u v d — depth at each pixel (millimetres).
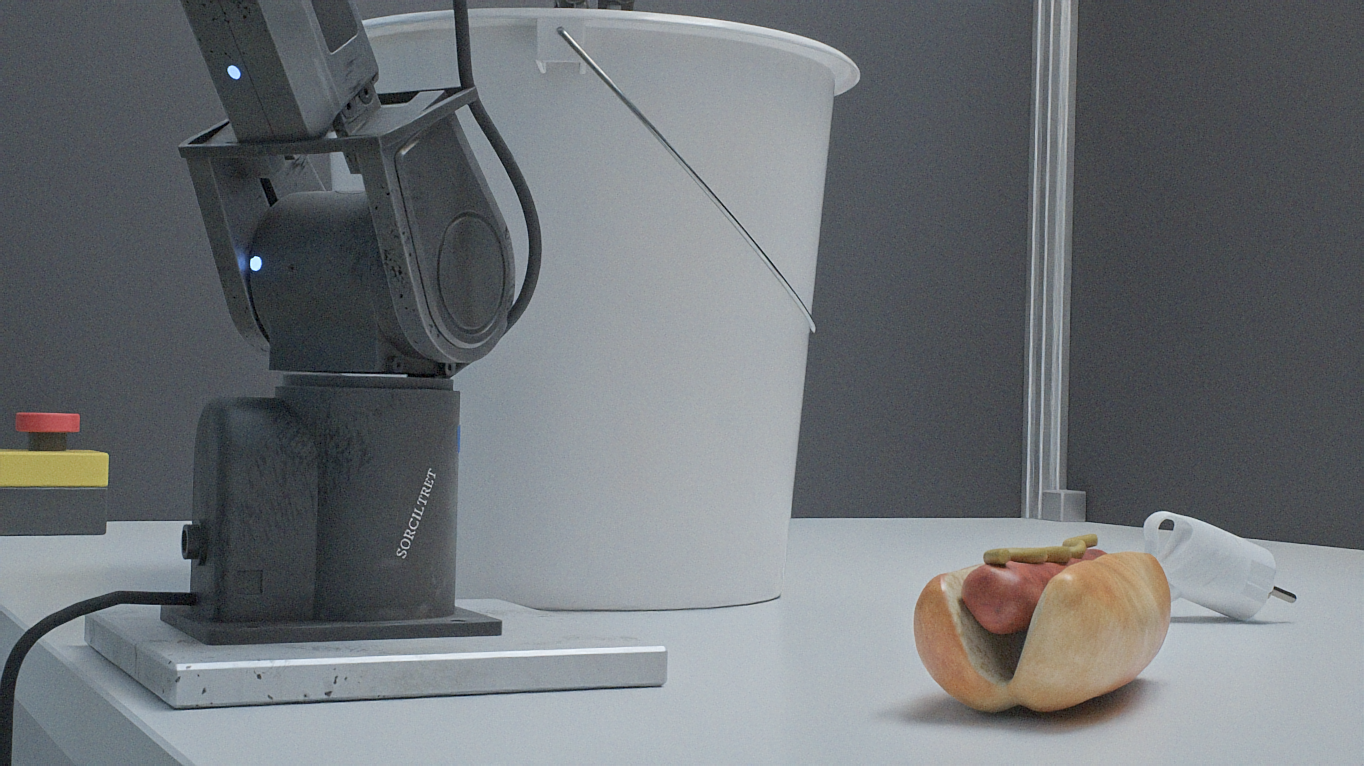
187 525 649
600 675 627
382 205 624
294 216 665
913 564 1185
